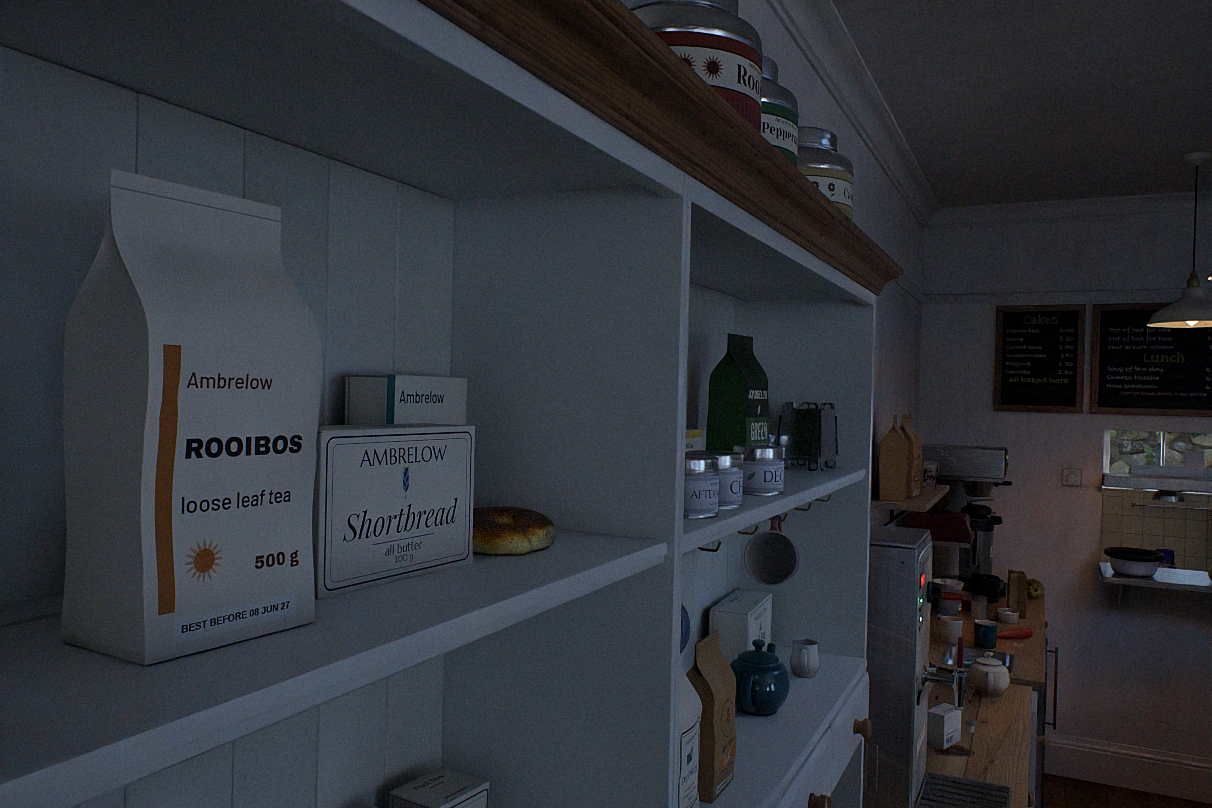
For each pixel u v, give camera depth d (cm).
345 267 81.7
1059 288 444.6
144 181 46.9
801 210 116.6
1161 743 425.8
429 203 92.5
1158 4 221.3
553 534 81.3
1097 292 435.0
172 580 44.9
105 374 45.4
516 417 93.2
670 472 85.8
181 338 44.7
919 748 203.6
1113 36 241.1
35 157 56.5
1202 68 262.4
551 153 76.6
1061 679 444.1
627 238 87.7
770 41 208.8
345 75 58.7
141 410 43.8
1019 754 236.7
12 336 55.5
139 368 43.9
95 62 57.4
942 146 349.2
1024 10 226.5
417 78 58.9
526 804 92.6
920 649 200.6
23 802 31.8
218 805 70.5
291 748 77.3
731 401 153.4
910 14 230.4
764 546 146.7
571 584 68.6
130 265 44.9
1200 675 419.1
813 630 185.6
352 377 78.6
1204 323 362.2
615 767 88.3
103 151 60.5
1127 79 272.7
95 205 60.1
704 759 115.4
